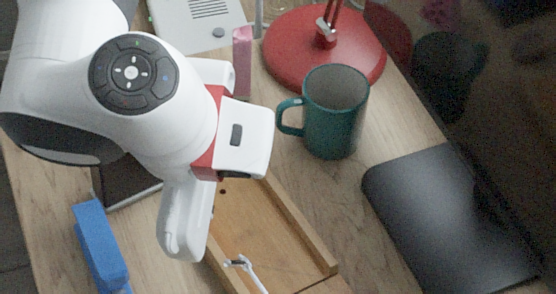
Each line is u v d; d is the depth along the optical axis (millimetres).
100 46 884
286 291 1249
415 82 1311
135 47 879
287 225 1308
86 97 878
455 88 1217
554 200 1085
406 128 1432
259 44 1523
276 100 1457
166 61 879
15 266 2158
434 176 1367
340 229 1326
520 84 1082
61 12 934
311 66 1471
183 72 888
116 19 958
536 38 1029
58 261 1286
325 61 1477
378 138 1420
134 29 1678
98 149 922
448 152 1392
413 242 1302
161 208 1051
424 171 1371
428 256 1290
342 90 1400
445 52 1214
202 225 1085
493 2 1085
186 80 891
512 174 1151
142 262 1288
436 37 1224
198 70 1086
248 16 1703
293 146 1408
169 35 1621
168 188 1056
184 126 911
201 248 1090
